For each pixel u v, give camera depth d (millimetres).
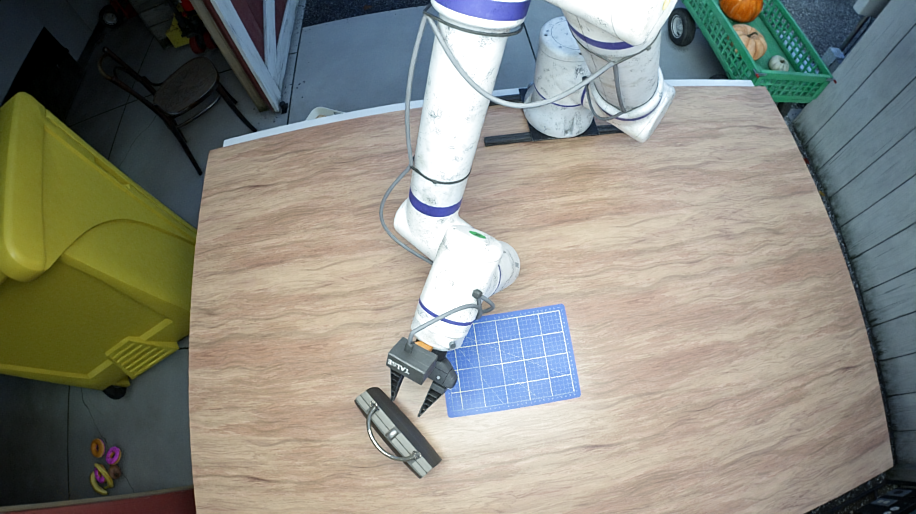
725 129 1160
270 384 971
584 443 888
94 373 1486
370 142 1196
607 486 849
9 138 797
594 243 1053
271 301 1046
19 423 1753
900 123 1351
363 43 2534
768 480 808
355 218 1113
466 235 674
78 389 1830
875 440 795
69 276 1028
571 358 956
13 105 847
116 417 1773
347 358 986
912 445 1336
